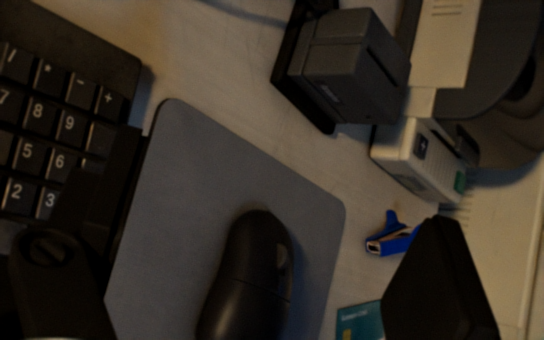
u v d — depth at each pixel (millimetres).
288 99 515
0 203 319
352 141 599
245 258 447
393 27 643
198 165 441
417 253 172
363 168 617
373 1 610
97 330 111
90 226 128
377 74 494
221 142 457
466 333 142
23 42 327
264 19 490
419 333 158
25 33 328
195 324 449
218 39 454
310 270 553
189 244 440
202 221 448
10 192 320
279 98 511
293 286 536
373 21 484
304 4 511
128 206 137
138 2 398
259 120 494
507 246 773
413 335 161
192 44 435
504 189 792
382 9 624
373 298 649
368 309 638
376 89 494
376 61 500
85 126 351
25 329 111
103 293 138
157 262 418
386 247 615
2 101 314
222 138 457
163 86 418
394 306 176
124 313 400
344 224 598
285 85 499
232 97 469
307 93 515
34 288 114
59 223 137
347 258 606
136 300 407
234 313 434
